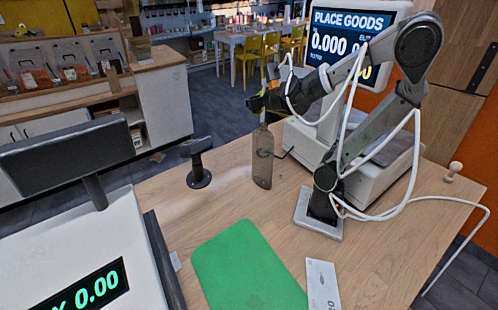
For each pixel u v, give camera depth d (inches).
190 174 30.88
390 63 18.79
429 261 20.66
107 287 11.84
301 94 20.06
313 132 29.24
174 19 185.28
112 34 86.88
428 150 61.63
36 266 12.49
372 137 17.47
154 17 176.18
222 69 198.80
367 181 22.97
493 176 53.80
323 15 22.25
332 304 17.96
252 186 29.10
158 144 99.89
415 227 23.47
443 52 53.97
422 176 29.38
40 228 14.47
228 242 22.83
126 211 15.33
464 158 57.34
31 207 79.93
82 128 12.73
